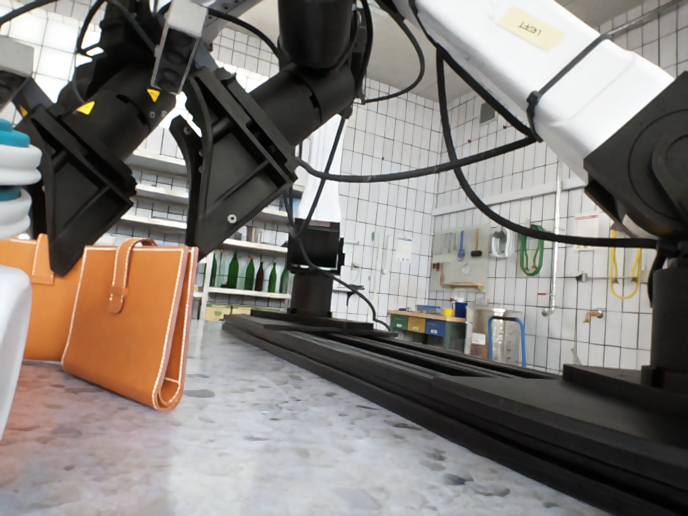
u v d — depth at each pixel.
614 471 0.181
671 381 0.205
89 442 0.201
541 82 0.251
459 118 5.265
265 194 0.343
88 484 0.159
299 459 0.209
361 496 0.175
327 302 0.672
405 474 0.203
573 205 3.775
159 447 0.206
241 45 4.455
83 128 0.370
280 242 4.534
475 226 4.728
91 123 0.388
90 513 0.139
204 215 0.320
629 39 3.487
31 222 0.383
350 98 0.417
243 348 0.593
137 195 3.903
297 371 0.451
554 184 3.898
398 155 5.221
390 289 5.090
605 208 0.269
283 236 4.551
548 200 4.004
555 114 0.244
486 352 3.756
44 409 0.241
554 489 0.201
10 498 0.142
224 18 0.409
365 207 4.994
